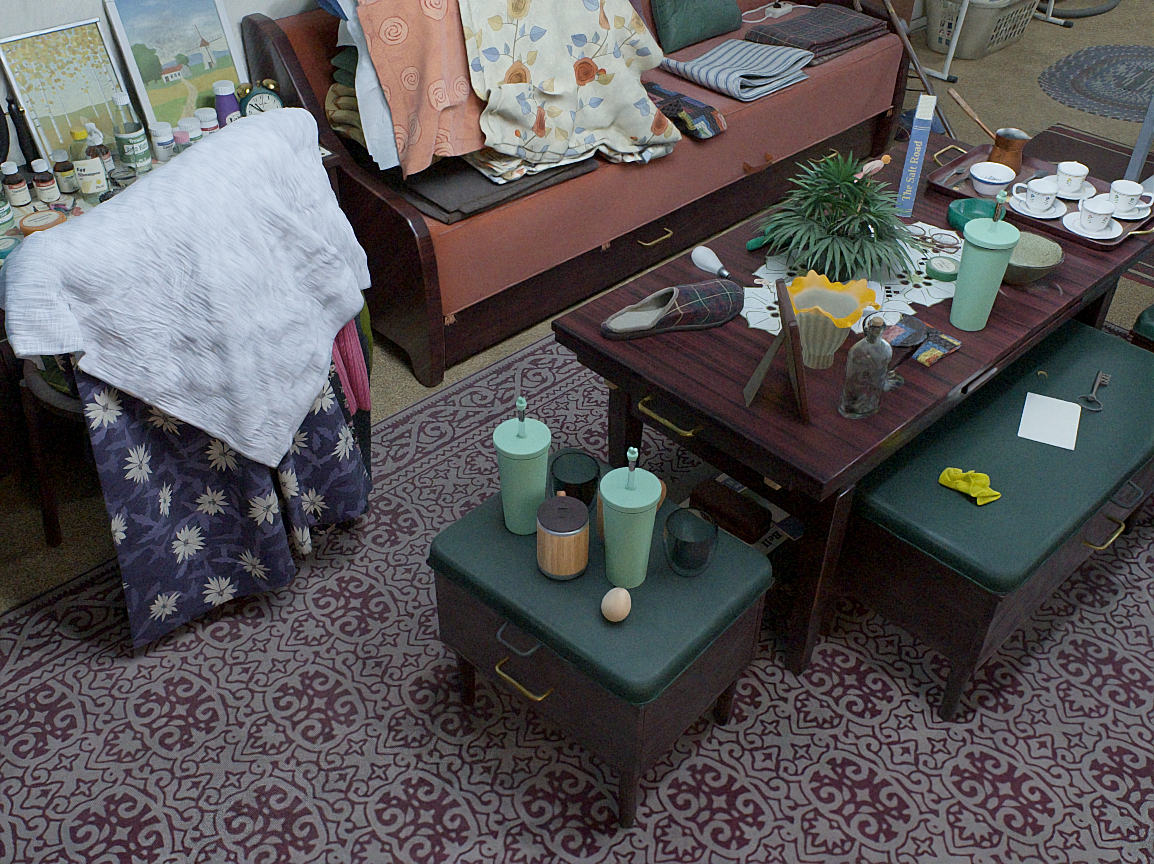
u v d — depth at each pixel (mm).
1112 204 2243
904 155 2553
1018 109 4282
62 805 1894
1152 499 2538
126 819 1875
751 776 1954
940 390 1848
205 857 1823
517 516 1786
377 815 1885
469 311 2829
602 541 1790
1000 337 1974
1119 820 1901
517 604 1710
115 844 1840
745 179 3423
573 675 1704
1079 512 1894
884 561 1959
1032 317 2026
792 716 2055
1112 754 2003
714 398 1822
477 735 2012
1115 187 2330
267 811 1889
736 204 3451
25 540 2393
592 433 2695
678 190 3146
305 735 2008
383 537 2405
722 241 2230
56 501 2489
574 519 1687
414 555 2364
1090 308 2377
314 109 2693
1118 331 3076
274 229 1862
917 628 1971
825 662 2155
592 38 2593
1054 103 4331
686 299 1957
